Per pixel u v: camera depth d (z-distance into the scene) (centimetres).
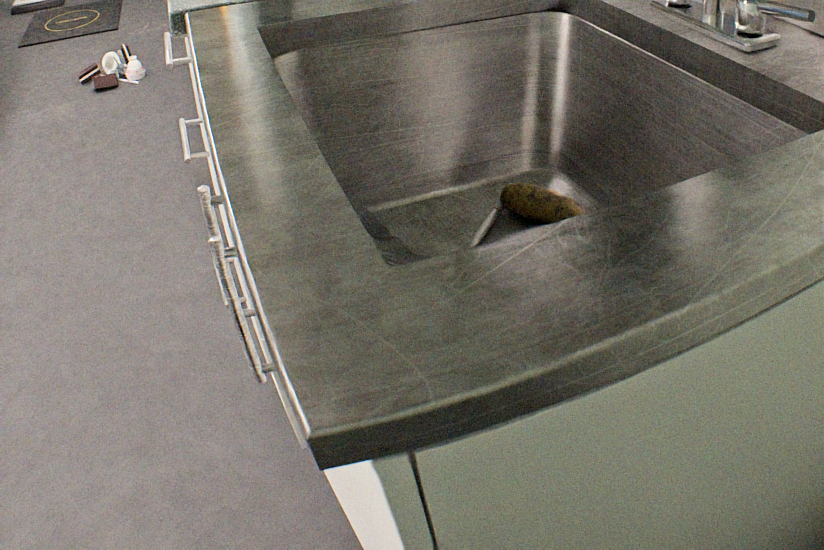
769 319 37.0
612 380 31.7
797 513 56.2
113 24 351.0
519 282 35.1
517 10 87.3
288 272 34.7
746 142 63.4
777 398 41.5
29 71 283.6
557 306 33.3
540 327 31.8
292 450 112.6
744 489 45.5
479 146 88.0
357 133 80.1
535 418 29.9
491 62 86.8
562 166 90.6
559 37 88.5
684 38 69.9
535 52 89.1
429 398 27.0
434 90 83.8
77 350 125.2
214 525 91.0
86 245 165.7
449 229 79.1
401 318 32.0
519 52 88.4
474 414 28.0
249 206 40.4
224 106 53.6
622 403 32.7
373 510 36.3
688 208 41.5
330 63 77.2
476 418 28.1
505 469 30.2
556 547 35.5
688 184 44.2
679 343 33.3
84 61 300.2
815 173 44.8
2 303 134.4
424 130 84.0
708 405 37.0
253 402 123.9
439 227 79.4
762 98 61.5
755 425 41.4
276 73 60.4
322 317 31.5
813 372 42.9
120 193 195.5
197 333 141.8
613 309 33.0
